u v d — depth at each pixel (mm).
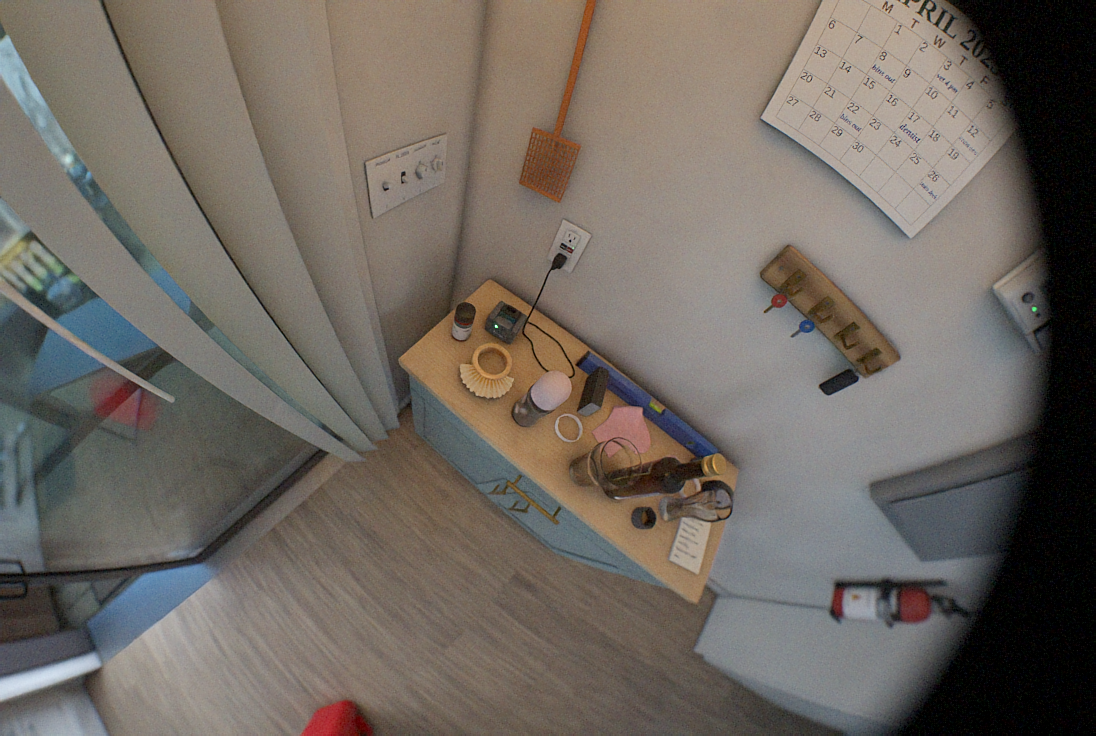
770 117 169
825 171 146
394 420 1228
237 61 173
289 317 434
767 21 106
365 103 339
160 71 130
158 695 454
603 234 487
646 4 192
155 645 611
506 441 546
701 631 655
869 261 135
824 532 269
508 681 687
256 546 1008
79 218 132
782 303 253
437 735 541
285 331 461
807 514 312
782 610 397
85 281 177
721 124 228
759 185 230
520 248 672
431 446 1253
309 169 290
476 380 604
